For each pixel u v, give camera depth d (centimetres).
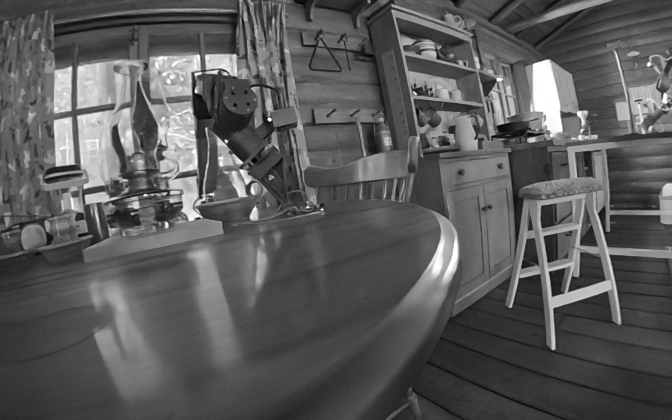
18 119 70.5
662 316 81.8
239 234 42.6
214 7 111.2
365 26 158.0
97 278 24.2
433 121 157.3
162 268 25.5
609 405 58.0
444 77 190.4
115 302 16.3
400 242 22.3
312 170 106.5
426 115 152.5
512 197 180.7
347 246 24.0
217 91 47.4
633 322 89.6
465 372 101.4
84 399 6.4
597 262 162.4
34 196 77.4
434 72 178.2
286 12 132.7
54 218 42.0
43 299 17.8
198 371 8.4
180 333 11.3
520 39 295.2
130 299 16.7
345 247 23.7
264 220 59.4
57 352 9.3
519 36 281.2
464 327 135.1
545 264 106.7
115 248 38.3
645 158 237.5
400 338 9.8
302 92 138.2
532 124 187.5
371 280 15.1
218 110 48.7
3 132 66.0
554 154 159.3
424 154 160.3
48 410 5.5
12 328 11.5
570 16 259.2
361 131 147.7
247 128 53.4
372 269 16.9
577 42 274.8
